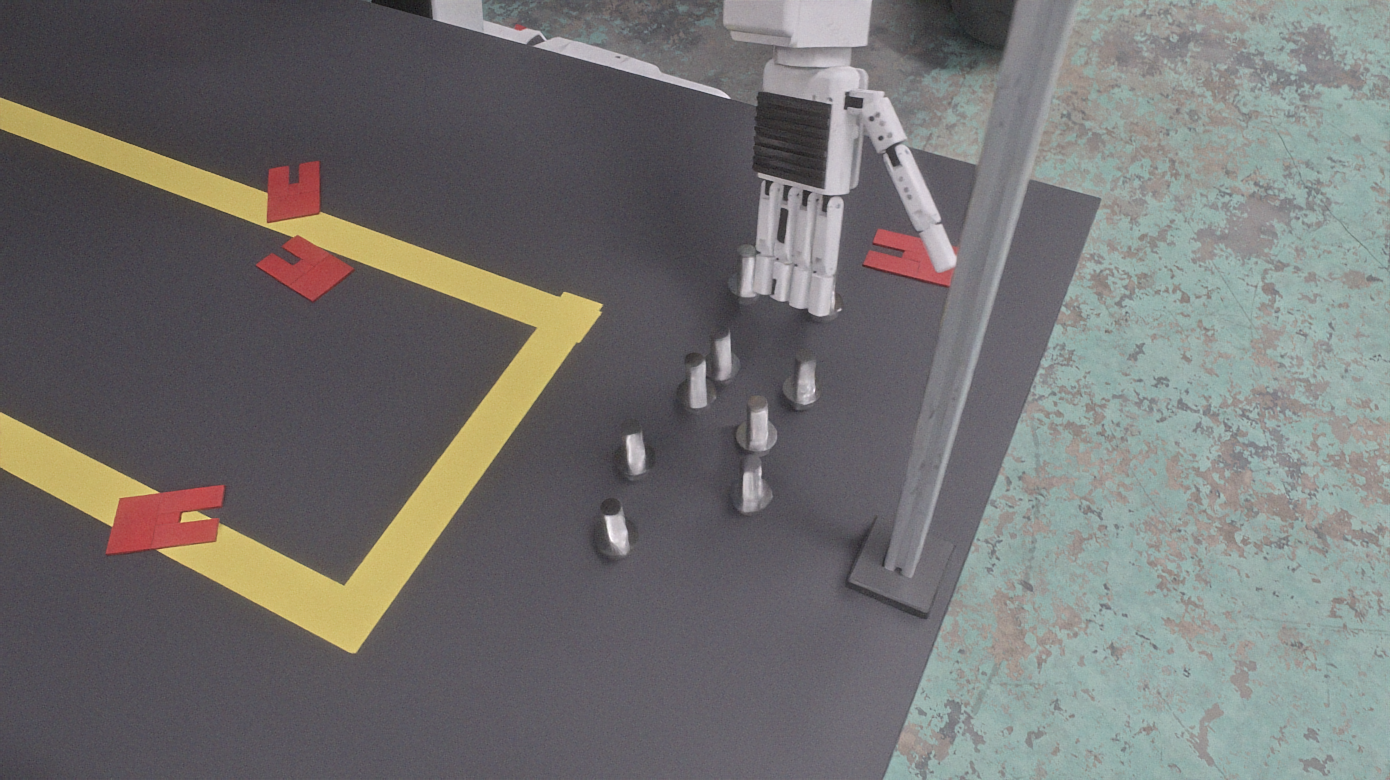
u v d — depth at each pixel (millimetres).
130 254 975
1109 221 2009
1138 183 2073
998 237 466
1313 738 1381
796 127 711
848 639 707
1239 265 1923
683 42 2441
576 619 724
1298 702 1412
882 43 2406
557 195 1003
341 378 870
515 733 675
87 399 866
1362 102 2203
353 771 664
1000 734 1401
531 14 2540
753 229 962
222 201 1016
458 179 1023
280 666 711
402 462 813
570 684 695
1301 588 1516
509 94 1107
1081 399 1746
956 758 1383
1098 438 1695
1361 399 1722
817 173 704
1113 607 1509
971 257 483
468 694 693
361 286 936
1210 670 1444
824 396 837
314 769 666
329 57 1163
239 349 894
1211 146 2134
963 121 2217
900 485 782
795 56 687
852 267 927
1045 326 874
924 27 2440
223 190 1027
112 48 1191
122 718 692
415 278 940
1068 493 1632
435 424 836
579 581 742
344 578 751
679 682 692
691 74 2361
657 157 1032
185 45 1189
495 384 859
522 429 829
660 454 808
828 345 871
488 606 733
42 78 1159
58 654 723
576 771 658
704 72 2364
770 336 880
